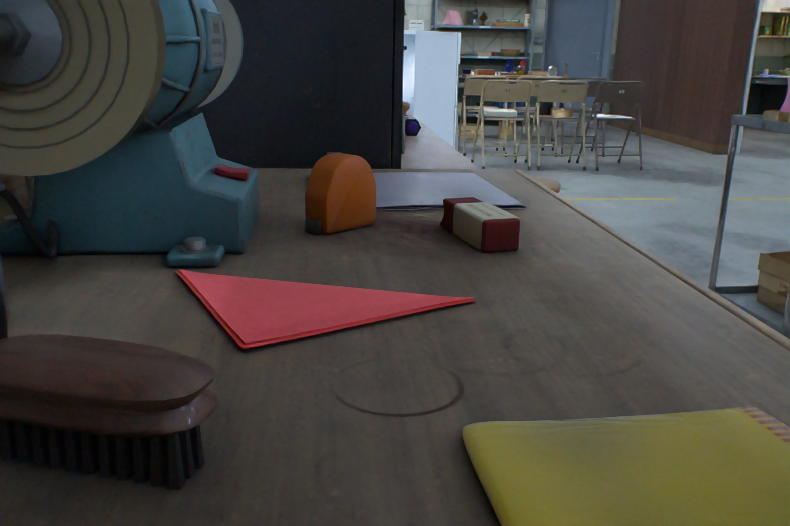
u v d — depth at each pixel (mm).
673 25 9081
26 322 448
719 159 7739
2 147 414
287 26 1116
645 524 255
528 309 487
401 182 902
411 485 289
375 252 615
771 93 10941
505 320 466
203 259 560
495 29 10642
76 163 418
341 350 416
